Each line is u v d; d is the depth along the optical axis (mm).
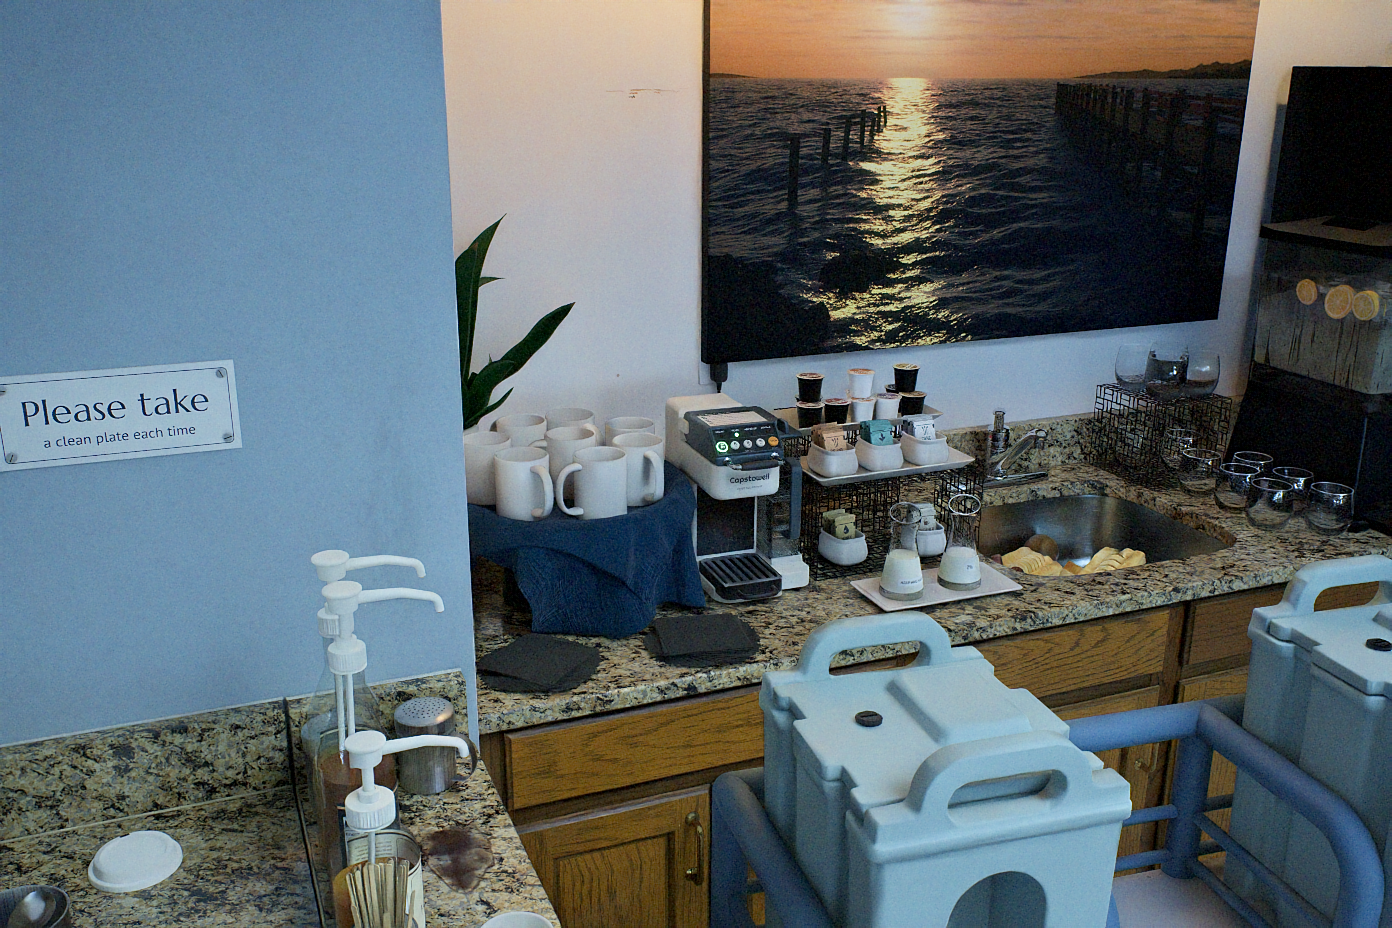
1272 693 1342
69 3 1221
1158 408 2774
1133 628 2113
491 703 1703
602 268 2241
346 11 1317
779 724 1169
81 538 1365
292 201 1349
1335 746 1261
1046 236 2539
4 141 1233
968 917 1137
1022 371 2658
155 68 1265
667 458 2170
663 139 2216
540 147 2138
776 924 1244
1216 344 2843
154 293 1323
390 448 1467
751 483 1985
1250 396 2571
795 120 2260
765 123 2240
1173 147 2596
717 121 2205
